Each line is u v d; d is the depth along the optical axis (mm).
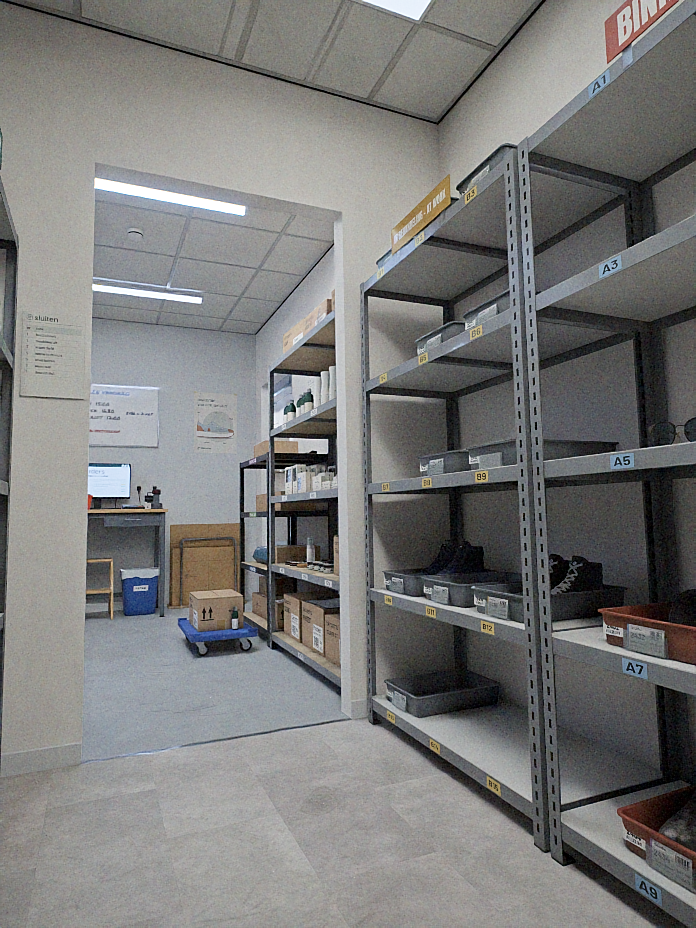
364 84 2544
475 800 1680
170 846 1471
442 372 2252
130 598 4960
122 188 3225
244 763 1958
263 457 3895
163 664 3299
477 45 2340
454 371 2240
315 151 2546
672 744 1577
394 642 2478
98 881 1334
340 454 2534
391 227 2662
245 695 2702
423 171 2759
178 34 2262
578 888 1281
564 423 2014
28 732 1933
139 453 5487
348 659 2410
